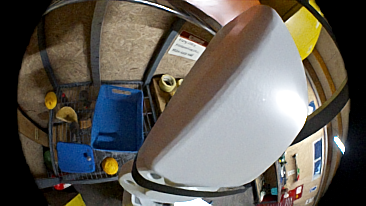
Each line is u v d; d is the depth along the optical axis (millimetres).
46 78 176
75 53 239
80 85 379
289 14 86
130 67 491
